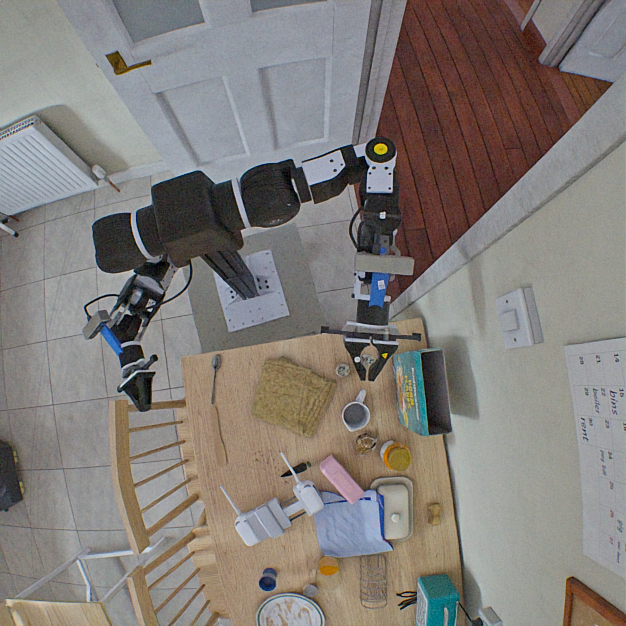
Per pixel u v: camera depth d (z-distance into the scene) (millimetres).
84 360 1879
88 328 818
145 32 939
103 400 1854
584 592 424
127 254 706
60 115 1366
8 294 1925
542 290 533
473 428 891
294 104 1470
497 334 704
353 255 1946
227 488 1087
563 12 1681
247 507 1080
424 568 1054
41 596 1694
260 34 1057
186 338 1894
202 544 1339
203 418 1113
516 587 693
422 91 2074
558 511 538
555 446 544
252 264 1445
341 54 1213
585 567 450
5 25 802
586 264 424
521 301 555
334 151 725
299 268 1453
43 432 1829
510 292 583
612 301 387
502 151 2027
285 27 1047
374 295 667
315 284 1928
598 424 424
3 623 961
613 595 369
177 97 1273
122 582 1264
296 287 1444
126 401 1057
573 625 444
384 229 666
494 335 717
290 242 1466
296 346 1139
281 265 1455
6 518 1757
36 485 1790
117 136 1632
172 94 1250
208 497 1083
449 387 1029
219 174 1853
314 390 1095
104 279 1933
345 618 1033
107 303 1917
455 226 1967
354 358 703
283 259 1458
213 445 1103
